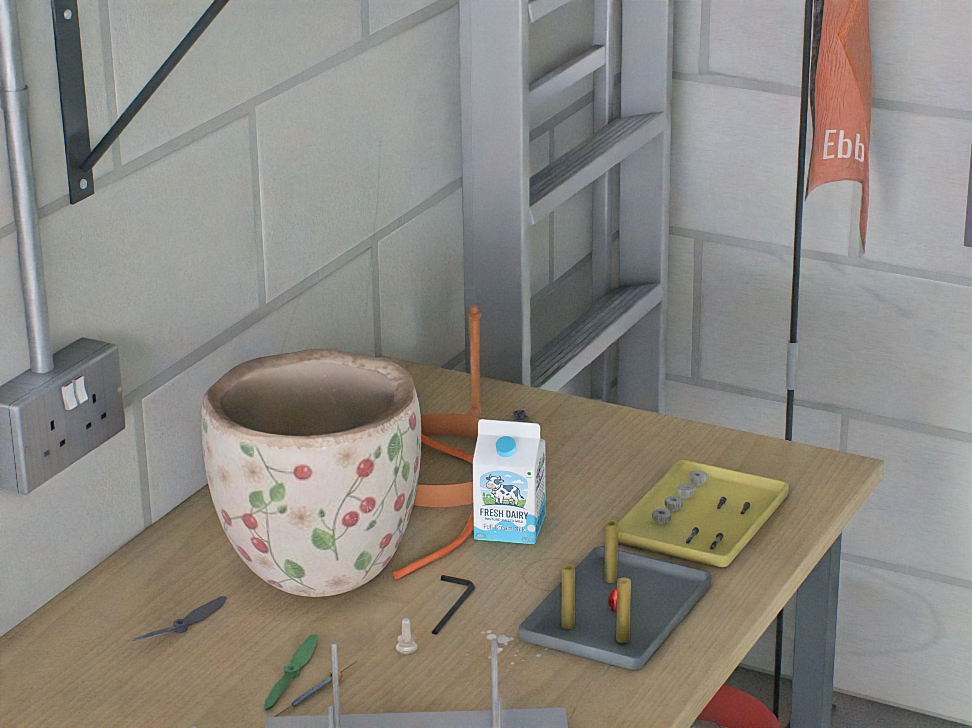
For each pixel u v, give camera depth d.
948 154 2.934
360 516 2.018
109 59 2.039
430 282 2.679
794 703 2.432
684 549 2.149
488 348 2.700
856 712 3.279
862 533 3.209
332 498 1.998
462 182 2.659
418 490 2.254
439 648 2.017
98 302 2.090
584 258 3.073
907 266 3.022
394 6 2.481
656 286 3.025
